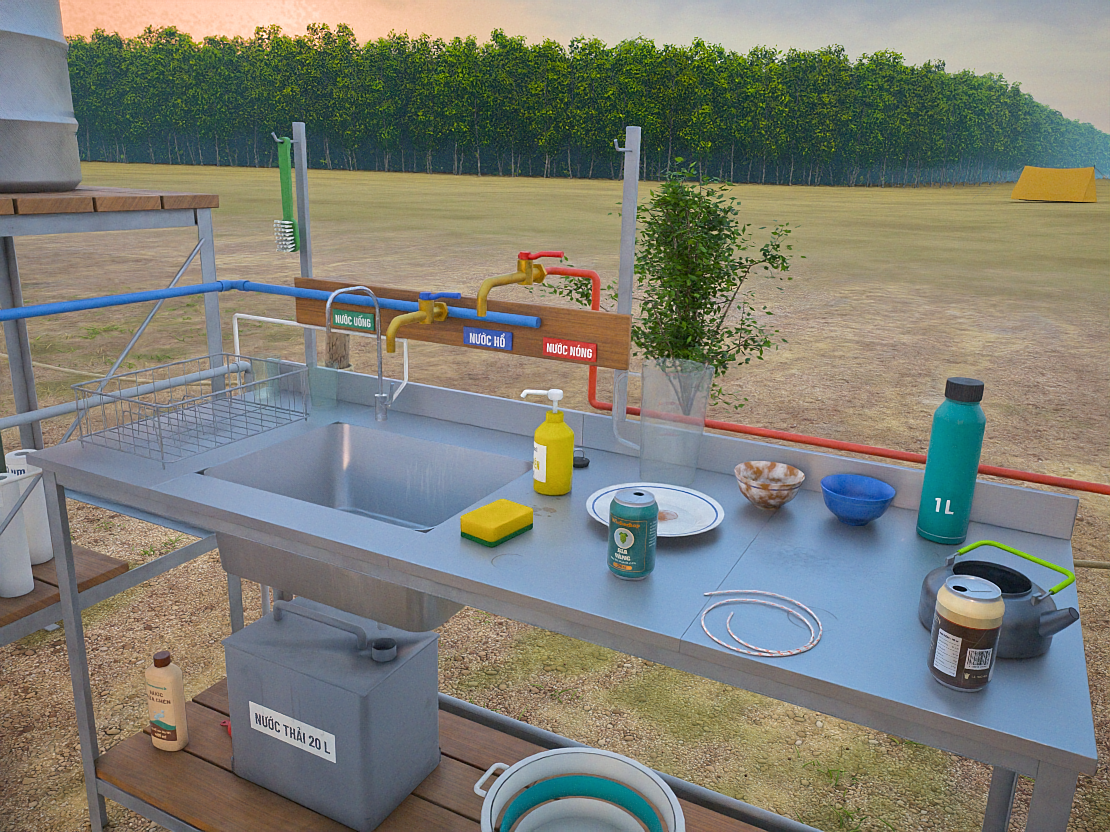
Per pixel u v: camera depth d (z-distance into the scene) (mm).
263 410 1992
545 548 1328
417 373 6056
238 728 1810
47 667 2527
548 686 2500
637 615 1140
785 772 2179
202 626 2762
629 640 1153
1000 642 1059
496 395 5555
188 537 3390
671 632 1101
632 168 1601
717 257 5169
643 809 1696
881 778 2170
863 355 7091
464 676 2535
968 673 982
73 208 1765
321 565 1508
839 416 5321
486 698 2436
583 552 1318
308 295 1980
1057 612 1046
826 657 1057
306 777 1743
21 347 2567
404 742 1759
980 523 1476
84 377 5679
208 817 1738
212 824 1720
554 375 6119
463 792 1823
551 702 2427
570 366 6403
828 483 1499
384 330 1942
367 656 1733
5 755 2163
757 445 1628
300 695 1694
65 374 5738
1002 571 1178
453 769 1890
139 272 10498
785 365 6648
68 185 1956
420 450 1832
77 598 1799
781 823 1774
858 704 998
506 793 1683
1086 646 2811
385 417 1942
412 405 1992
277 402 2059
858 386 6072
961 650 978
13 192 1819
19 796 2030
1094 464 4582
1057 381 6395
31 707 2347
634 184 1606
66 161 1931
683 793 1881
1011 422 5306
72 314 7768
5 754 2166
